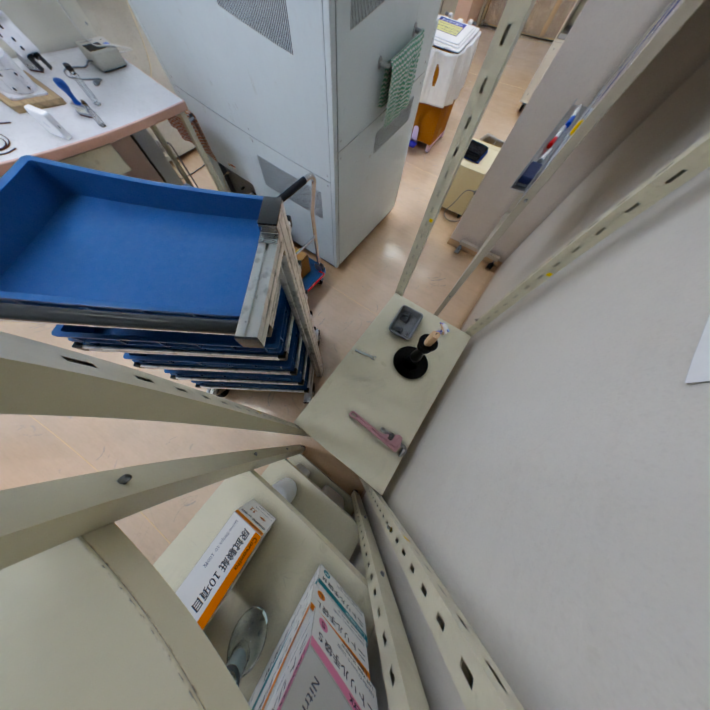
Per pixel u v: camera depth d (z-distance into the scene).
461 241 1.966
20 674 0.203
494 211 1.726
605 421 0.331
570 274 0.707
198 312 0.505
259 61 1.093
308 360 1.249
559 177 1.447
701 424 0.263
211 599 0.423
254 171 1.615
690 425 0.268
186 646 0.213
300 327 0.884
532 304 0.800
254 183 1.710
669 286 0.401
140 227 0.673
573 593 0.263
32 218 0.636
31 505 0.195
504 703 0.202
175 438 1.408
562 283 0.711
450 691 0.326
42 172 0.659
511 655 0.284
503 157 1.507
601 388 0.367
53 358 0.158
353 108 1.121
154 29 1.351
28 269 0.602
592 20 1.144
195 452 1.382
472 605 0.346
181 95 1.547
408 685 0.319
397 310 1.146
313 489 0.895
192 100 1.515
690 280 0.382
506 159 1.506
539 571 0.296
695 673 0.202
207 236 0.674
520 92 2.995
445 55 2.067
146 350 0.722
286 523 0.542
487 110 2.883
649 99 1.189
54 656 0.205
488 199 1.695
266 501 0.557
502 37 0.510
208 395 0.331
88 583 0.217
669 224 0.511
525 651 0.275
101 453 1.376
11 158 1.060
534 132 1.382
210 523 0.540
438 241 2.116
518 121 1.385
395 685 0.324
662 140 0.860
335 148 1.149
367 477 0.857
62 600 0.214
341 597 0.476
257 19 1.003
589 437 0.334
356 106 1.130
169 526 1.254
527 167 1.012
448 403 0.919
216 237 0.674
